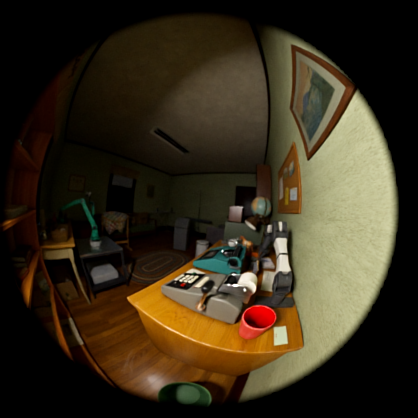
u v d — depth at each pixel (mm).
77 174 1663
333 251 166
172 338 234
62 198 1315
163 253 2555
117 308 665
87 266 858
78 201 777
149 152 2887
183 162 3689
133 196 3573
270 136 1409
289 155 677
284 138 738
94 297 610
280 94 415
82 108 535
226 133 1870
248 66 377
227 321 245
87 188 2038
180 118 1521
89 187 2094
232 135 1902
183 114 1416
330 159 188
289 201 759
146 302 317
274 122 940
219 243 1312
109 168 2596
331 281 118
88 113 737
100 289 730
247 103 998
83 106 511
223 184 4290
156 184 4543
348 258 79
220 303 266
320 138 205
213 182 4462
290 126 513
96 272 853
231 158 3001
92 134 1386
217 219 4350
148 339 426
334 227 188
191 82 755
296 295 306
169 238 3928
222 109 1235
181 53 284
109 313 535
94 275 782
